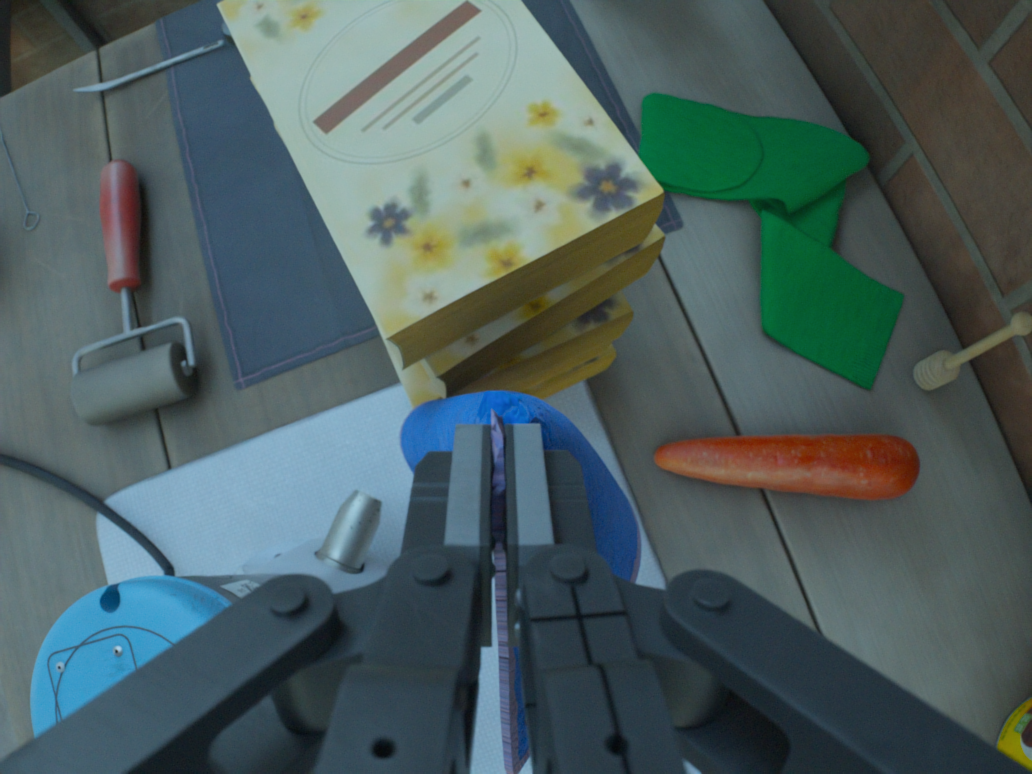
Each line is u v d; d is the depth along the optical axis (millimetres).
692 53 481
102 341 428
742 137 458
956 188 380
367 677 70
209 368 443
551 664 78
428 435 237
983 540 395
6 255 472
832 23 430
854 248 442
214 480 424
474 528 101
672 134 455
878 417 416
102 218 442
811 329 427
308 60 253
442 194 236
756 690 76
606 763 61
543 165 238
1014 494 400
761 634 81
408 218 235
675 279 442
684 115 462
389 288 229
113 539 418
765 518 406
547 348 307
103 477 429
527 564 93
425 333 240
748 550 402
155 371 404
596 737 64
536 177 237
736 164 453
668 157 450
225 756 85
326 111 247
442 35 253
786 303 426
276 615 83
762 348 429
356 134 244
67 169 486
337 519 363
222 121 485
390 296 228
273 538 414
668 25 488
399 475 419
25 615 410
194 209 469
